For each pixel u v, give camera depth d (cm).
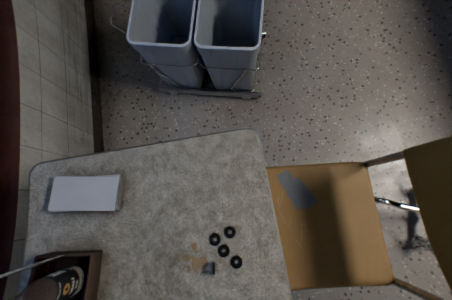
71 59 137.7
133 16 114.9
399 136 141.6
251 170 69.7
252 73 128.4
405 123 142.9
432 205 67.7
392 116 144.2
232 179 69.6
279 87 152.8
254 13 136.9
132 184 71.5
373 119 144.6
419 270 128.3
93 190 69.5
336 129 145.0
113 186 69.2
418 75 147.9
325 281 86.3
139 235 68.5
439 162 64.5
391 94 146.8
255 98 152.5
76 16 151.1
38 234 70.6
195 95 155.9
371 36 154.9
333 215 90.3
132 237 68.5
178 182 70.6
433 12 154.8
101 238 69.1
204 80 157.5
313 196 92.0
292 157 143.5
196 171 70.9
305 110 148.6
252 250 65.5
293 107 149.6
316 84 151.4
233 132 72.4
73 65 138.4
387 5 158.1
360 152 141.4
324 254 88.0
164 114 154.8
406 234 131.6
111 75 162.8
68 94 129.5
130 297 65.6
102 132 154.8
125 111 157.1
